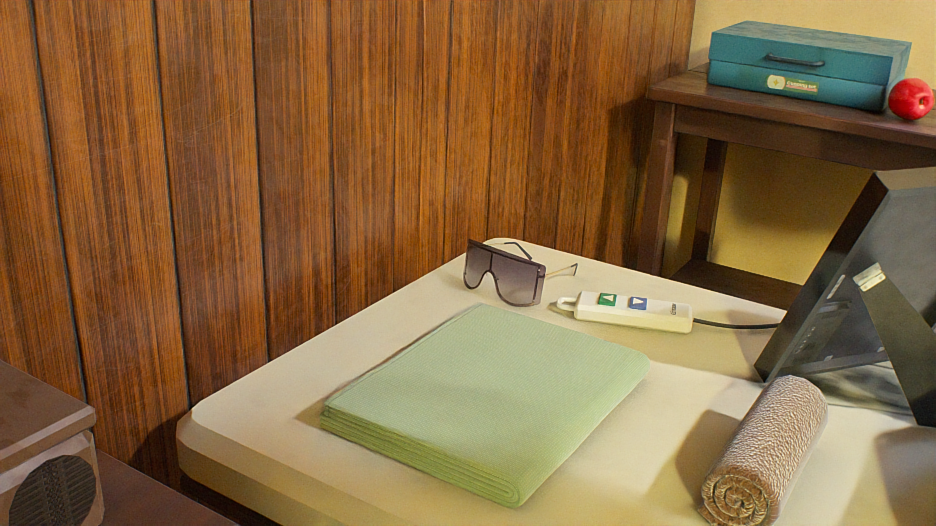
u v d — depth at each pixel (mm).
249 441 926
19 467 567
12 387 616
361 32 1175
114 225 922
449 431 895
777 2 2101
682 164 2354
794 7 2085
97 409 960
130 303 964
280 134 1095
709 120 1769
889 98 1626
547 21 1587
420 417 916
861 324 1060
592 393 970
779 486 800
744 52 1772
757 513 801
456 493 862
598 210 1990
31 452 565
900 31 1980
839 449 950
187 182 990
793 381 929
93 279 916
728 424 988
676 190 2386
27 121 812
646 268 1936
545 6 1568
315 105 1135
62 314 894
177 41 931
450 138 1416
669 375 1081
